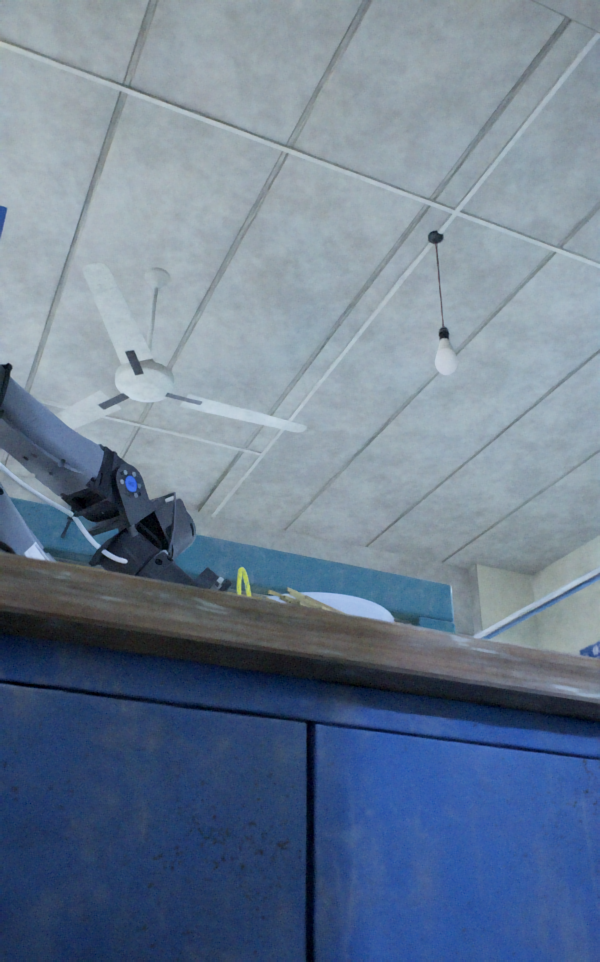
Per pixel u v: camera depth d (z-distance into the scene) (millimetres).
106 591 466
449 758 540
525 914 514
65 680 470
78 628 463
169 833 453
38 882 419
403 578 1747
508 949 501
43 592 452
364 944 469
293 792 490
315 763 504
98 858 434
